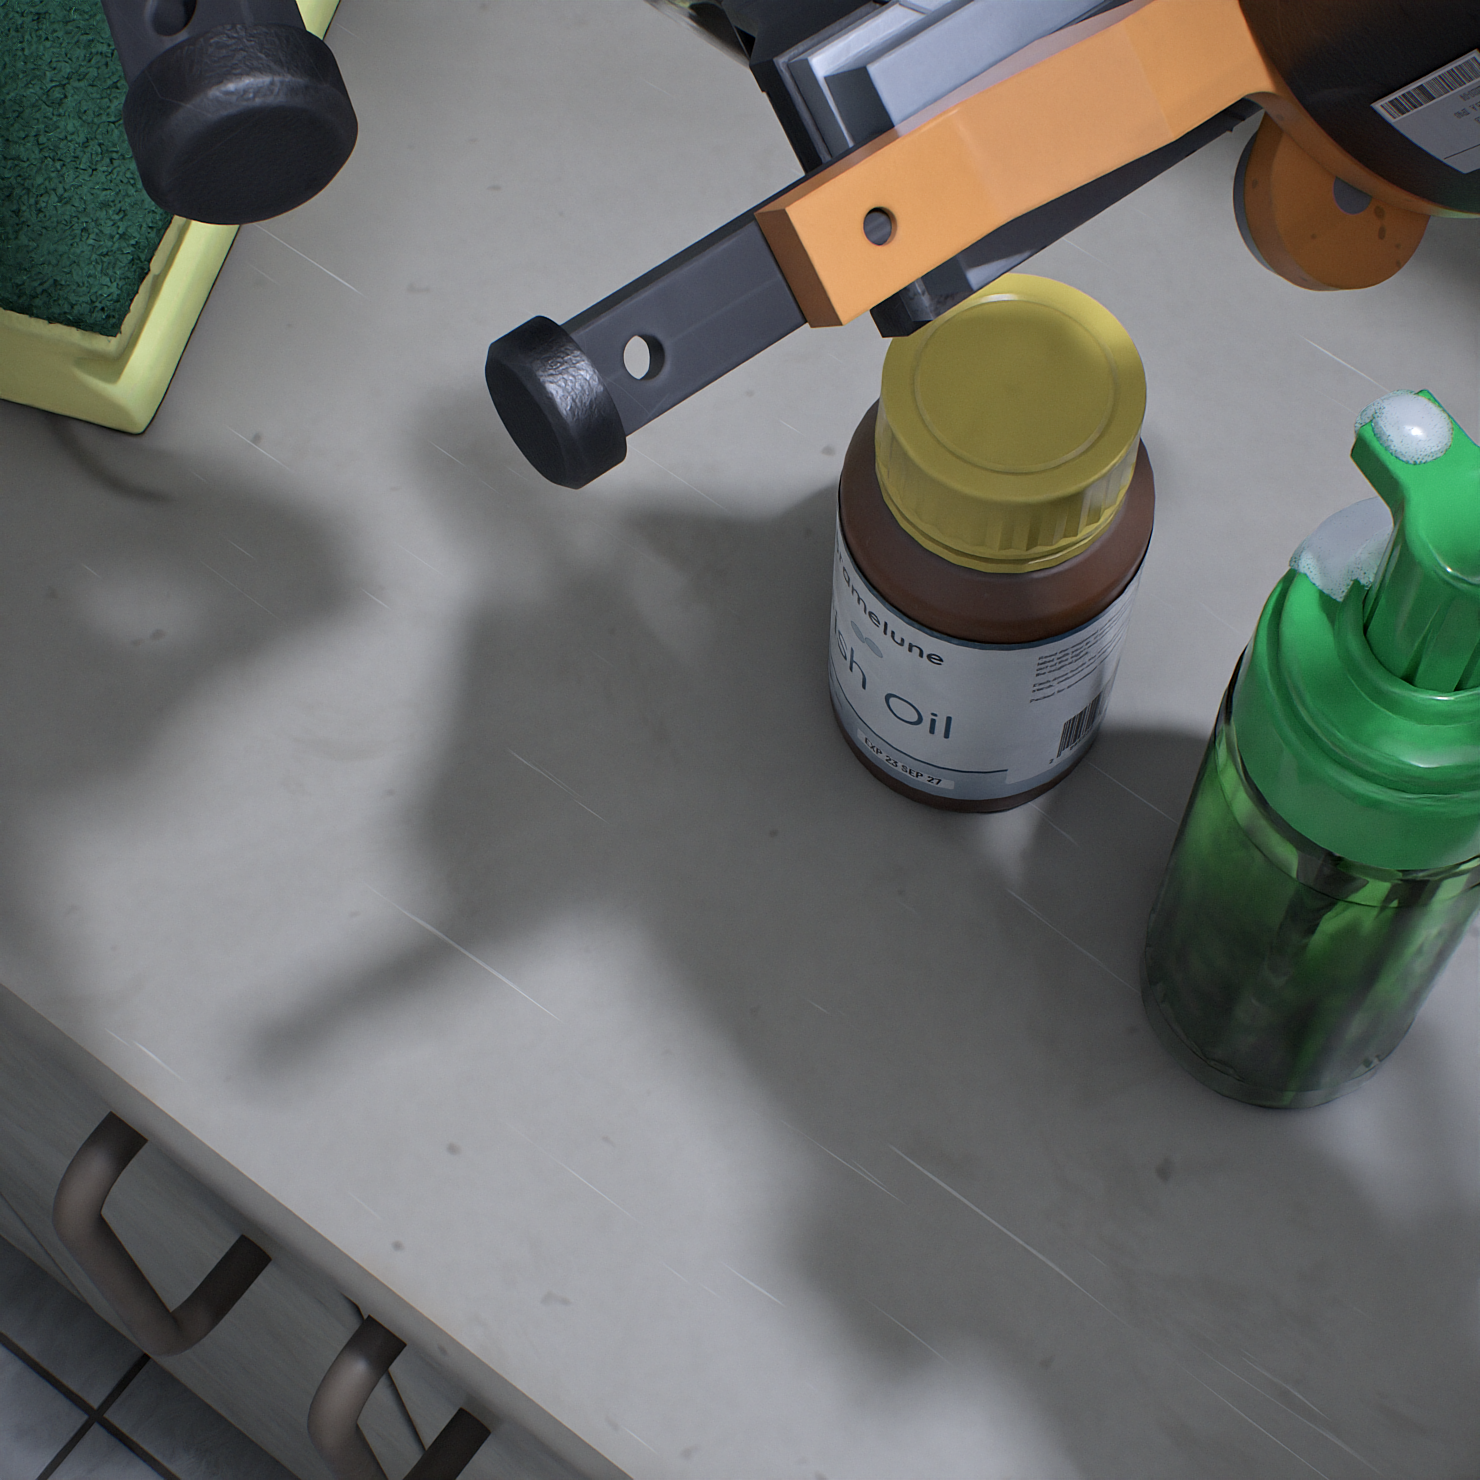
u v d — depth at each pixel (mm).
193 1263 867
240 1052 528
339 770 552
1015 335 464
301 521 575
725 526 575
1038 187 225
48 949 537
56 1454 1373
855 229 221
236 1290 730
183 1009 532
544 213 607
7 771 552
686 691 559
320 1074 526
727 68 623
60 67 570
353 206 607
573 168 612
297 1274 726
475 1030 530
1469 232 605
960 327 464
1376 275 237
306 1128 522
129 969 535
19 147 562
